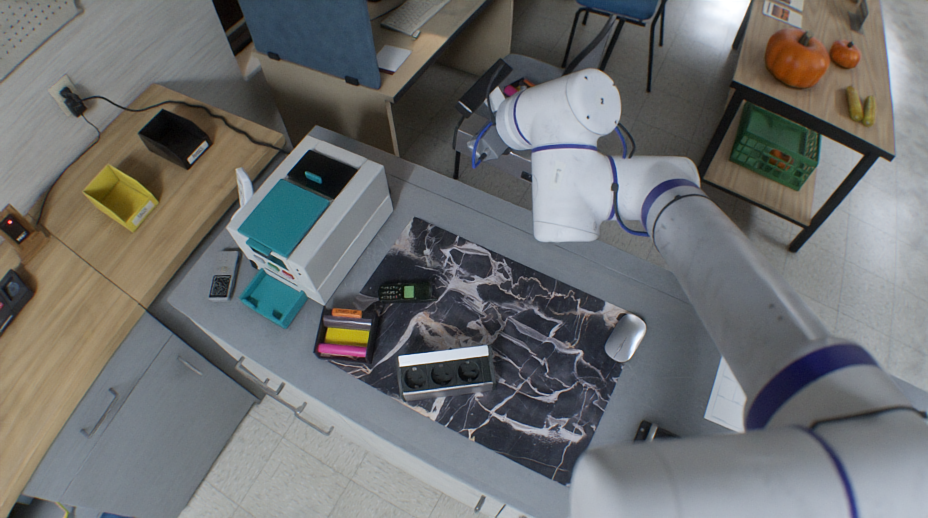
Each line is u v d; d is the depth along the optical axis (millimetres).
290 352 1048
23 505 1211
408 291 1098
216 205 1239
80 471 1081
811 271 2159
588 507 293
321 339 1038
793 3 1971
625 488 264
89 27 1200
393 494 1729
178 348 1309
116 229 1208
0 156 1104
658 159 759
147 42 1411
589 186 740
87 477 1110
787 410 348
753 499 251
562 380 1017
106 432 1138
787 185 2115
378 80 1626
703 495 256
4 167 1128
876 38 1893
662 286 1120
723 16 3140
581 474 315
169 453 1422
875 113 1578
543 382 1015
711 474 267
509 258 1157
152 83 1495
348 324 1041
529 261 1153
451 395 998
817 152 1983
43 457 953
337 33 1511
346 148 1323
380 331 1070
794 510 245
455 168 2344
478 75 2753
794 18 1907
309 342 1059
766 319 430
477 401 997
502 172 2429
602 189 741
